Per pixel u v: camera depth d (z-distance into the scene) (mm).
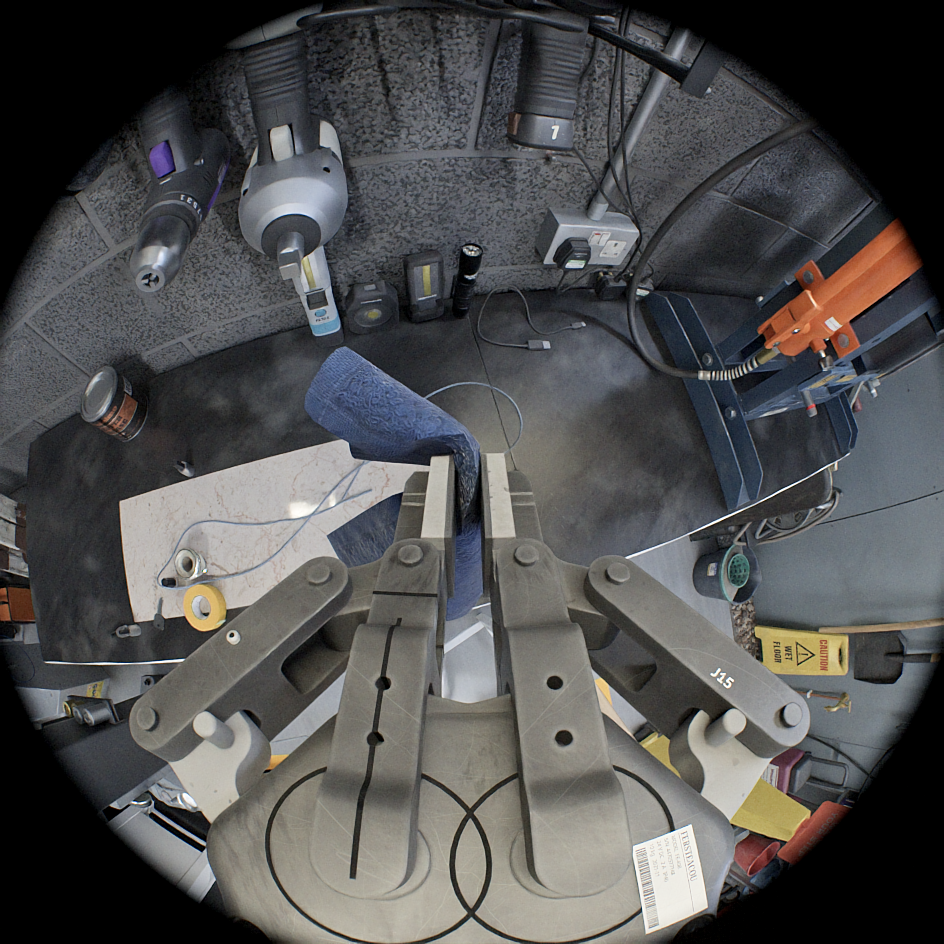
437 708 54
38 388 346
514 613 67
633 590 70
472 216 448
